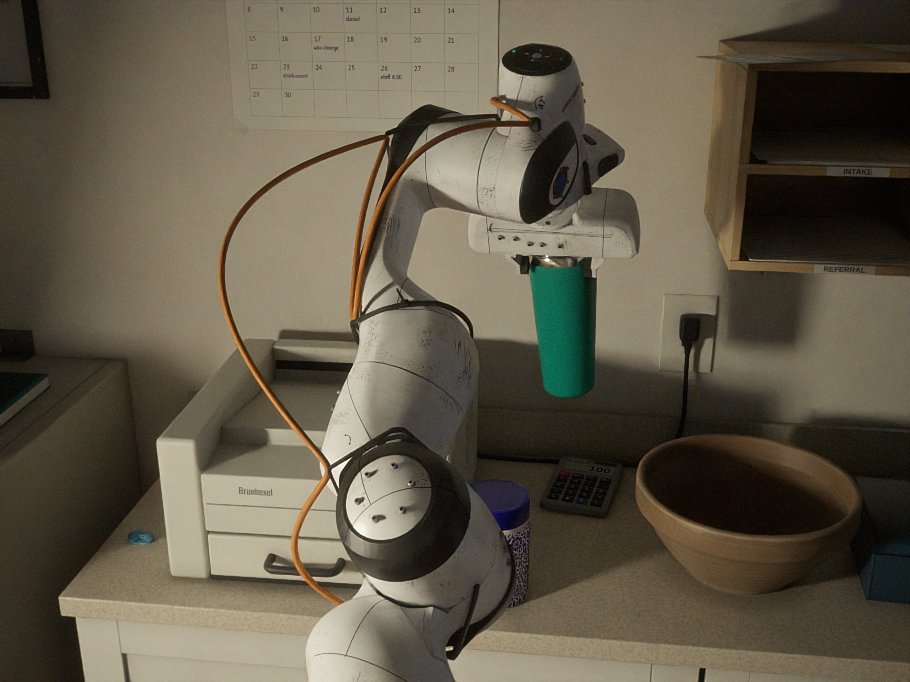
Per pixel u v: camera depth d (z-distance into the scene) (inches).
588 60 57.53
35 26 60.20
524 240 47.29
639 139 58.67
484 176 38.86
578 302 49.86
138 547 55.61
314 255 63.60
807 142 51.38
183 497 50.74
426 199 40.63
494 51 57.94
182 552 51.88
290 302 64.89
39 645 57.88
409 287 36.73
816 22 55.35
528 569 51.14
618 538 56.54
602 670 49.32
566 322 50.22
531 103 38.95
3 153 63.88
